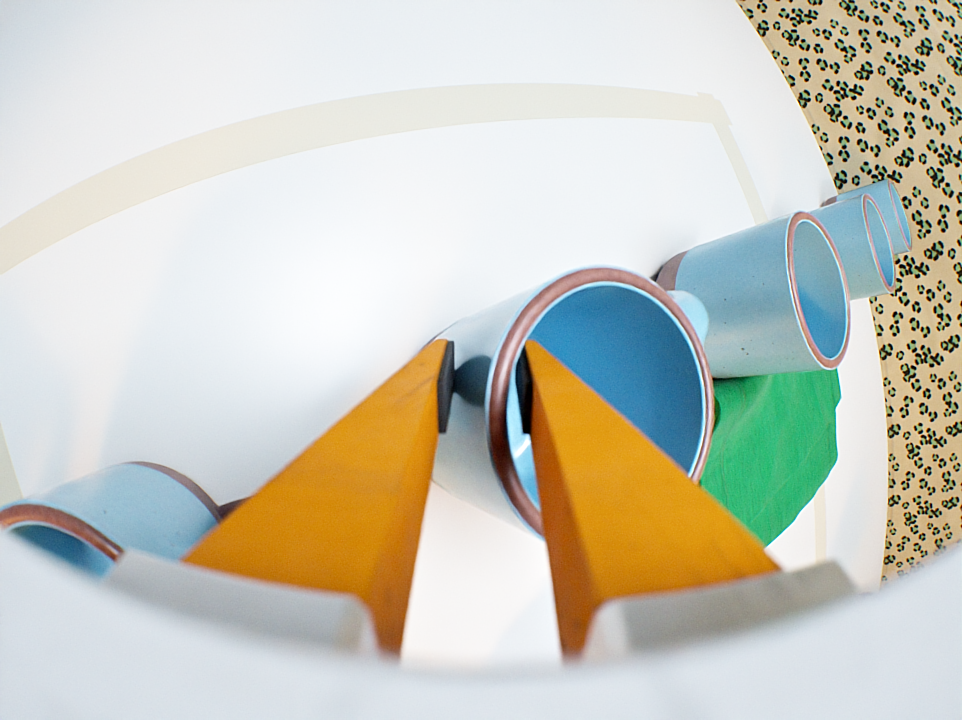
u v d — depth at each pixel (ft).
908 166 1.048
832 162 1.396
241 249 0.600
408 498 0.212
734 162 1.075
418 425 0.251
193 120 0.570
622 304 0.471
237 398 0.586
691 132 1.009
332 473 0.199
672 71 1.022
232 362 0.586
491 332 0.400
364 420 0.256
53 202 0.463
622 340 0.539
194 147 0.571
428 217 0.715
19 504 0.201
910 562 1.363
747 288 0.632
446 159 0.735
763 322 0.618
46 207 0.456
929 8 0.498
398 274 0.690
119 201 0.519
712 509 0.167
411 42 0.727
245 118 0.606
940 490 1.202
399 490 0.189
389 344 0.677
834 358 0.607
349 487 0.188
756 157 1.138
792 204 1.202
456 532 0.692
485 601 0.700
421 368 0.349
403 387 0.309
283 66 0.632
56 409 0.463
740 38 1.279
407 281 0.694
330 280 0.649
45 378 0.457
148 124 0.536
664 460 0.210
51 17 0.391
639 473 0.200
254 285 0.605
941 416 1.188
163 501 0.378
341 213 0.662
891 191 1.070
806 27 1.152
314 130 0.649
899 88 0.908
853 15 0.900
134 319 0.529
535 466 0.312
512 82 0.804
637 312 0.474
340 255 0.657
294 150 0.636
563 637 0.172
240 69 0.601
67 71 0.447
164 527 0.330
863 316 1.406
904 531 1.417
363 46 0.690
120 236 0.521
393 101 0.705
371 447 0.225
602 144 0.874
